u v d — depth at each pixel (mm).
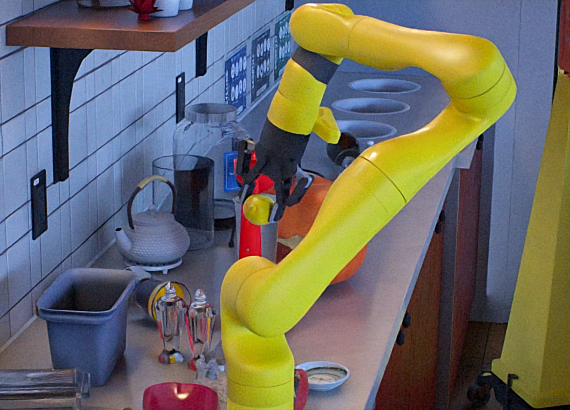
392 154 1965
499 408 4457
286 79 2255
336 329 2661
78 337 2355
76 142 2861
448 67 1984
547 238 4163
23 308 2632
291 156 2301
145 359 2507
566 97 4073
